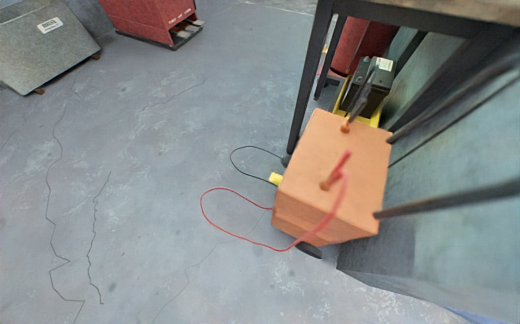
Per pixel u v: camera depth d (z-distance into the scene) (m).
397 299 0.747
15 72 1.269
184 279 0.790
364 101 0.366
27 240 0.878
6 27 1.168
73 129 1.228
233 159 1.094
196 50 1.698
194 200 0.969
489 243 0.281
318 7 0.463
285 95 1.374
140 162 1.091
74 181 1.033
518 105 0.325
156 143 1.161
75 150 1.141
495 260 0.265
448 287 0.325
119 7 1.585
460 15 0.351
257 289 0.770
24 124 1.256
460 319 0.713
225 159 1.095
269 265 0.813
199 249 0.849
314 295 0.757
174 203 0.962
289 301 0.748
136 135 1.196
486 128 0.368
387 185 0.664
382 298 0.749
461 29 0.385
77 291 0.773
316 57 0.566
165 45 1.684
